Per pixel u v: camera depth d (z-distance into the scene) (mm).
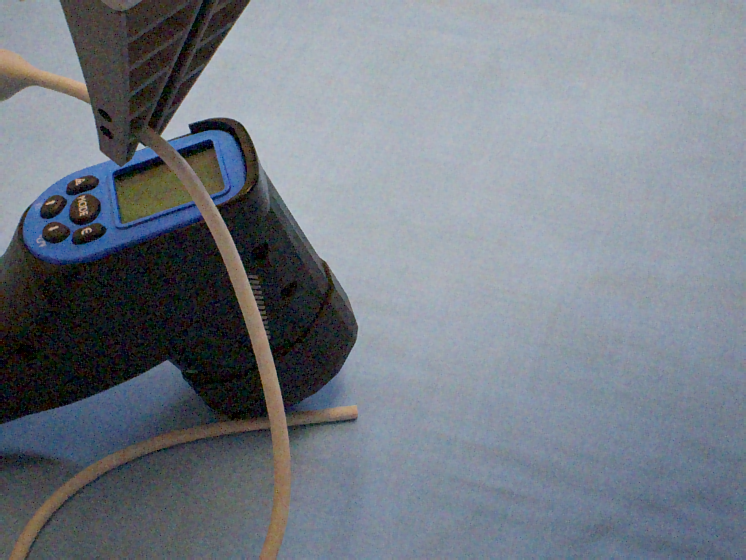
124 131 313
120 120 309
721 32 591
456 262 471
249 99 549
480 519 385
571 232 484
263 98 549
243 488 393
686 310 453
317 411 411
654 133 532
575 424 413
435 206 495
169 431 410
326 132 531
